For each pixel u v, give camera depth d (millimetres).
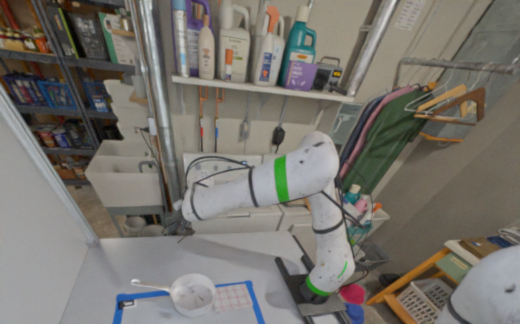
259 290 907
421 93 1212
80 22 1833
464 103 1099
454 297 298
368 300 1979
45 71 2438
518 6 1057
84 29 1868
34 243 637
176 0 785
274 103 1336
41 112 2237
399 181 2015
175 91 1182
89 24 1852
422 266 1482
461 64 1017
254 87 1036
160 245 1038
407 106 1235
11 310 533
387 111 1237
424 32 1155
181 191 1712
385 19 1033
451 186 1634
